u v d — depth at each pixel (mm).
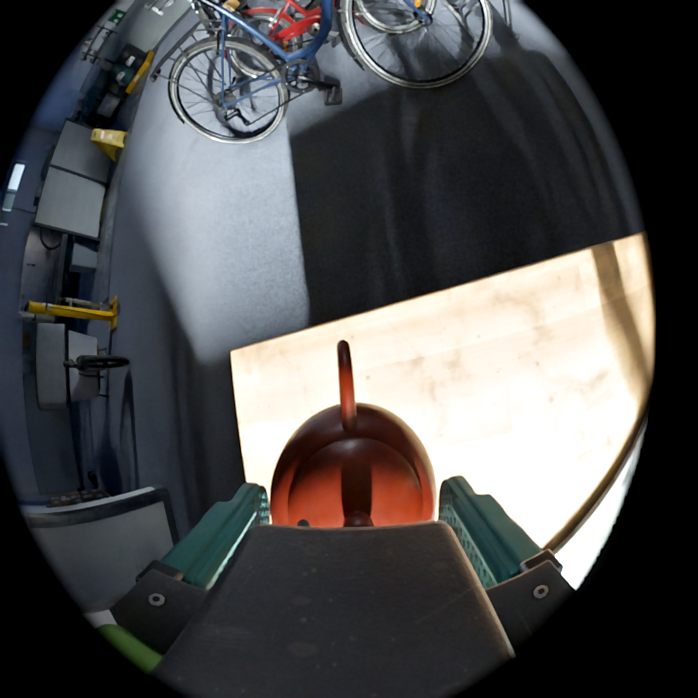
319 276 1261
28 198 3101
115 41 2651
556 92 690
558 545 168
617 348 161
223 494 1506
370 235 1151
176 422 1769
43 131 3110
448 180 992
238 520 89
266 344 374
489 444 233
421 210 1046
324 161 1287
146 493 1681
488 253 910
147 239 2176
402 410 281
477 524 71
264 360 375
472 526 72
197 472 1636
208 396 1595
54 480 3149
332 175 1260
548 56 664
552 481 192
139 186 2450
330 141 1278
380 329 299
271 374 368
